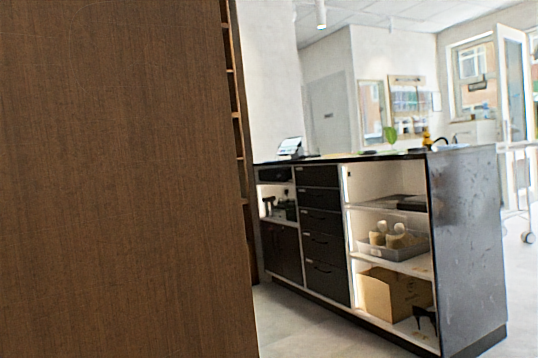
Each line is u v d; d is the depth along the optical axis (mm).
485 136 5025
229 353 518
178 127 481
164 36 471
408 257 1812
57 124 410
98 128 431
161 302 469
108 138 437
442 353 1551
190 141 489
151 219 463
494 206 1747
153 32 464
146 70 460
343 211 1990
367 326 2023
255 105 2889
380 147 5101
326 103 5426
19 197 392
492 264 1738
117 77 442
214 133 507
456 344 1592
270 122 2960
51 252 407
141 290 457
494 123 5140
